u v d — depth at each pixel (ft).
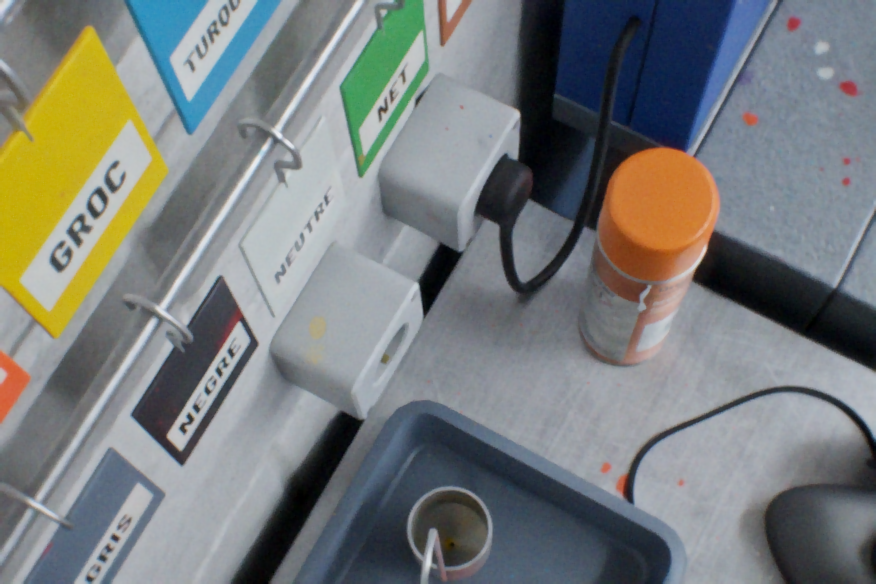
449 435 3.187
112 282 1.781
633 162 2.640
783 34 3.404
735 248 3.282
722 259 3.376
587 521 3.189
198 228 1.544
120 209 1.311
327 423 3.321
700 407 3.292
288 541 3.566
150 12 1.181
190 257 1.534
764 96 3.354
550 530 3.198
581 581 3.161
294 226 1.824
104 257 1.329
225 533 2.936
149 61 1.581
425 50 1.986
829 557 3.000
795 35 3.402
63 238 1.230
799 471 3.238
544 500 3.212
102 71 1.154
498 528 3.203
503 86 3.318
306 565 3.040
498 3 2.899
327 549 3.049
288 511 3.394
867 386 3.296
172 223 1.868
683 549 3.028
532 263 3.414
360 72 1.771
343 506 3.078
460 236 2.755
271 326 2.519
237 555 3.128
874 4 3.422
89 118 1.172
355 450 3.283
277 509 3.274
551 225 3.443
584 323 3.246
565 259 3.390
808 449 3.254
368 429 3.297
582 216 3.301
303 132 2.174
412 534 3.051
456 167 2.653
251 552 3.240
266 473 3.012
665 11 2.793
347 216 2.628
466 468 3.249
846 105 3.341
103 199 1.265
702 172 2.630
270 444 2.916
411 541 2.964
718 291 3.565
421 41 1.943
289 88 1.593
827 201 3.267
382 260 3.041
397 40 1.847
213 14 1.291
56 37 1.375
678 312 3.365
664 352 3.335
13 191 1.115
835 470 3.237
